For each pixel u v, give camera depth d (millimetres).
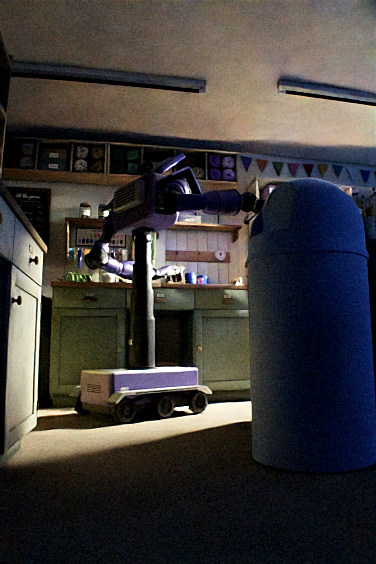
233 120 3645
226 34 2606
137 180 2716
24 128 3693
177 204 2163
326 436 1381
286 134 3894
